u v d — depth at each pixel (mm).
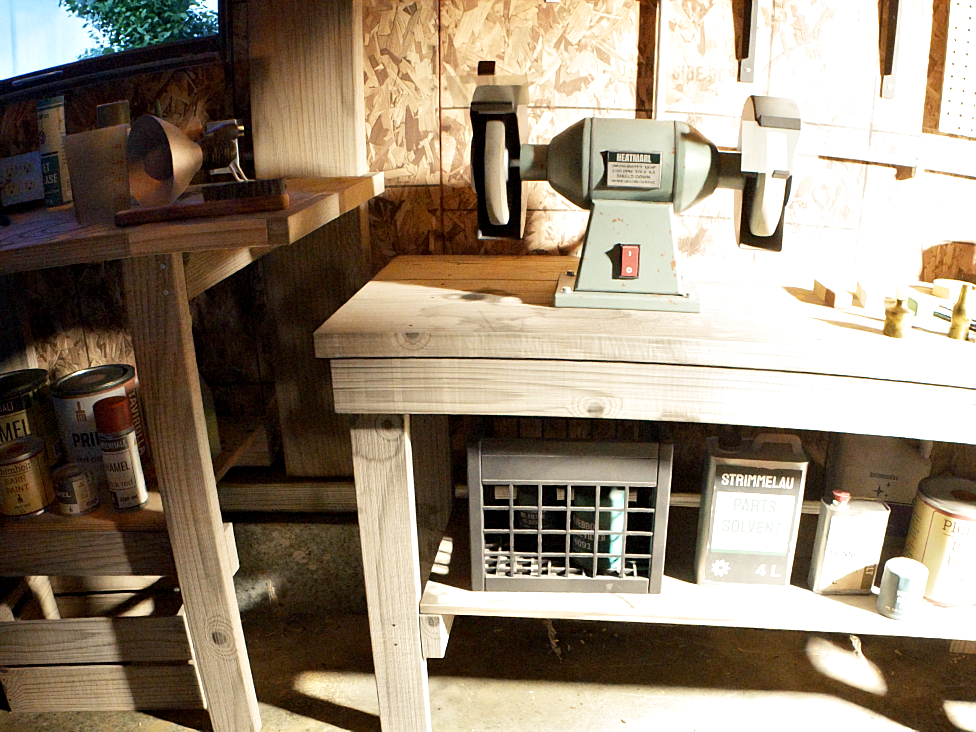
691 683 1984
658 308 1407
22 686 1829
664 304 1402
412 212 1738
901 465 1738
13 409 1659
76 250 1220
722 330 1333
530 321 1346
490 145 1266
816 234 1725
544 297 1477
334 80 1527
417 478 1919
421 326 1322
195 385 1409
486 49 1538
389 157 1671
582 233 1754
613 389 1345
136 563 1633
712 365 1310
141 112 1599
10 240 1293
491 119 1262
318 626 2139
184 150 1286
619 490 1653
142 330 1335
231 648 1691
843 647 2108
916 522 1631
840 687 1984
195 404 1417
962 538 1571
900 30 1454
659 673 2011
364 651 2060
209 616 1651
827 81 1537
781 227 1398
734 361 1303
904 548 1699
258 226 1206
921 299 1494
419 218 1746
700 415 1362
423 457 1890
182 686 1848
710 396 1343
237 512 2072
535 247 1775
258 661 2025
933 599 1657
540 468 1527
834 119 1582
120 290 1836
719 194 1691
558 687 1964
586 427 2004
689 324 1354
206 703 1891
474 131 1289
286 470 2029
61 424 1659
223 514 2084
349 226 1704
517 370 1334
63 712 1871
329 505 2055
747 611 1633
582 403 1361
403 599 1622
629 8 1479
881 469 1749
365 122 1628
